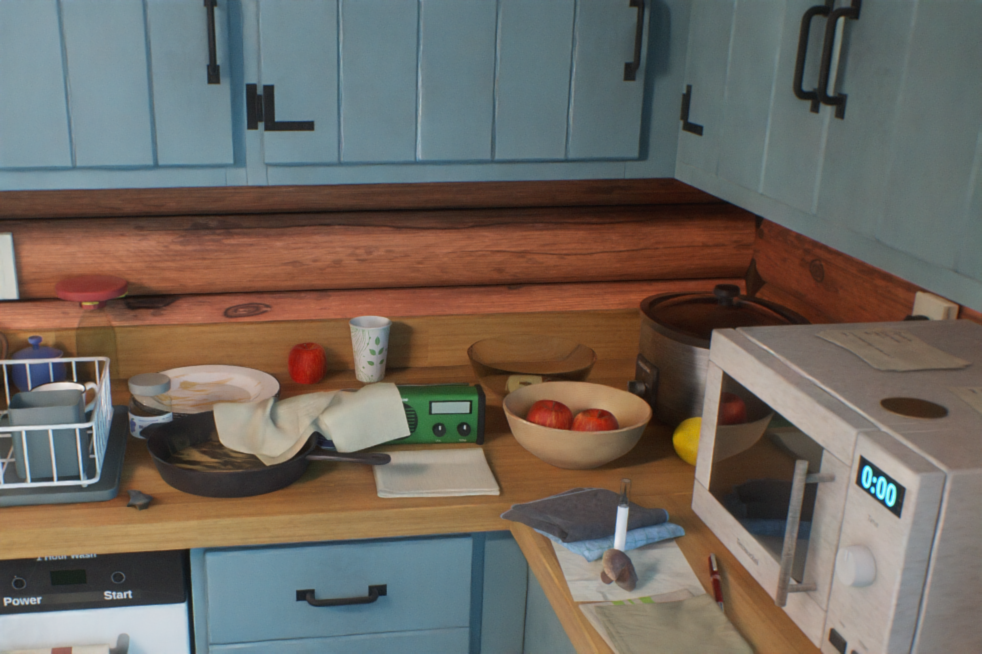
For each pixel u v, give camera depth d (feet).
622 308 7.496
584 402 6.217
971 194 3.632
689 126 5.722
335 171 5.886
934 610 3.746
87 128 5.582
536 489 5.619
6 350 6.599
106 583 5.504
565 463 5.749
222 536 5.336
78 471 5.506
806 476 4.025
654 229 7.334
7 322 6.990
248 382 6.873
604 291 7.475
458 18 5.627
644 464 5.910
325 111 5.703
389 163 5.908
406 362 7.324
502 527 5.518
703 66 5.539
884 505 3.736
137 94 5.556
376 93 5.705
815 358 4.594
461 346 7.335
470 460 5.885
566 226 7.259
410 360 7.323
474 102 5.785
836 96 4.317
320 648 5.720
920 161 3.870
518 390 6.117
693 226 7.367
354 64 5.640
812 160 4.569
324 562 5.547
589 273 7.412
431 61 5.684
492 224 7.196
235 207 6.951
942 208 3.764
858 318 6.317
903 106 3.951
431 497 5.528
